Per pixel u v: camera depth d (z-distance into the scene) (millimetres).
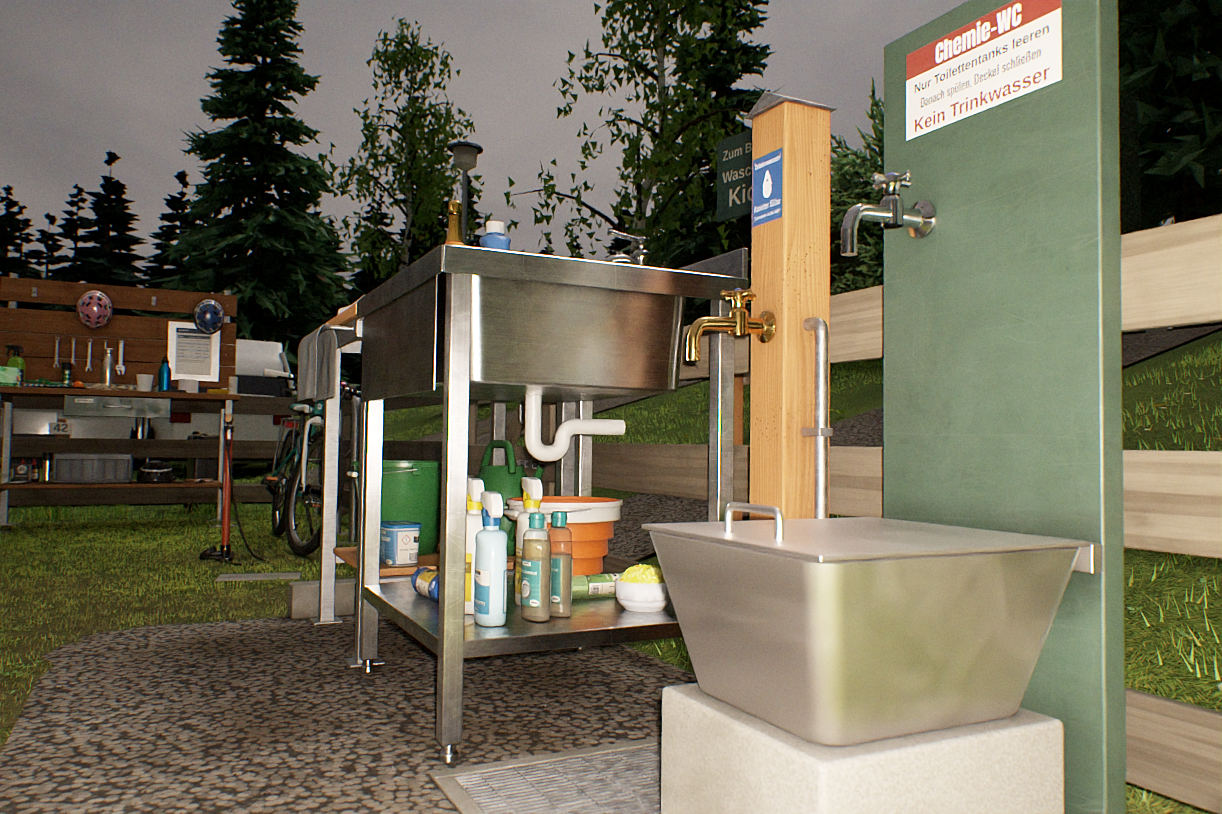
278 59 22340
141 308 5668
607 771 1450
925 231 1311
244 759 1497
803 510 1518
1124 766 1062
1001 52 1208
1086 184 1091
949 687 991
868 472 1607
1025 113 1172
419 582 1914
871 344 1610
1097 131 1081
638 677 2058
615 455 2490
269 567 3726
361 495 2162
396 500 2451
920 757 946
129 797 1332
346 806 1311
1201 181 7692
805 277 1536
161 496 5828
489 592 1626
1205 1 8531
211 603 2902
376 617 2078
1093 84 1087
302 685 1952
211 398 5412
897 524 1238
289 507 4371
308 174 21303
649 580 1793
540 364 1627
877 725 953
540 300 1624
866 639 918
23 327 5383
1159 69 8512
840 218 8130
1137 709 1157
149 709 1764
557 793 1356
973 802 978
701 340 2114
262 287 21028
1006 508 1179
